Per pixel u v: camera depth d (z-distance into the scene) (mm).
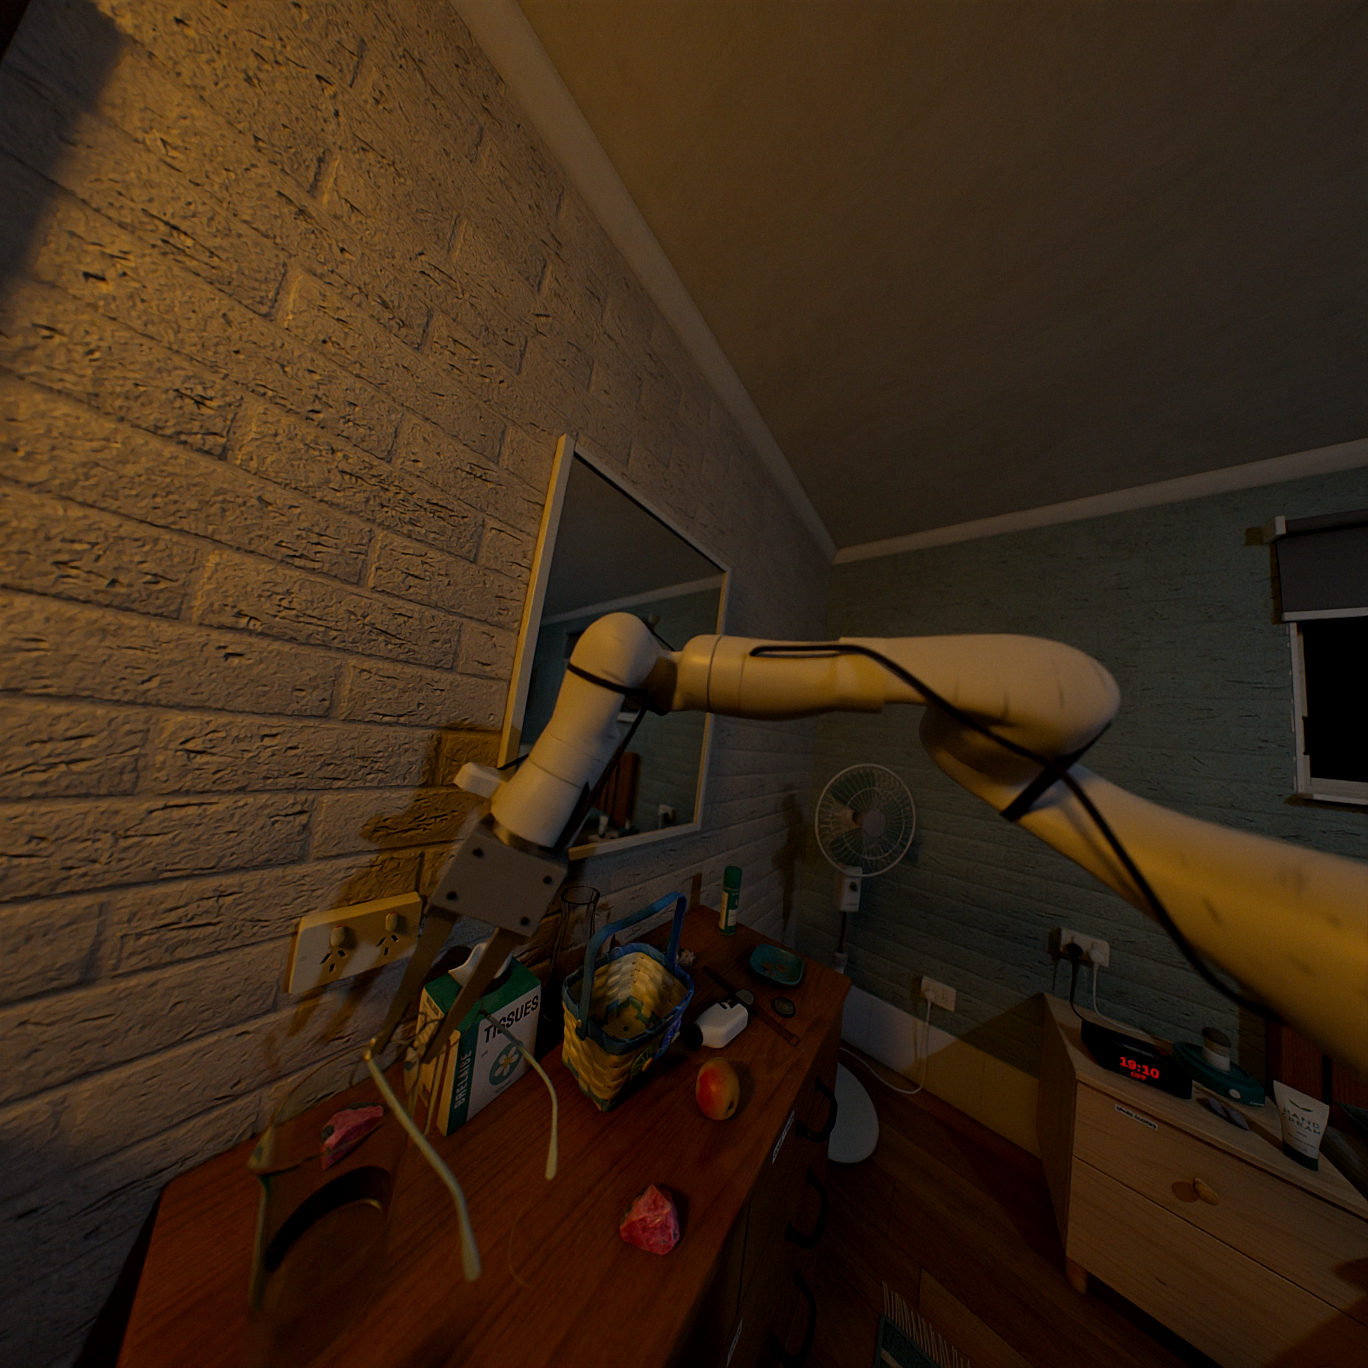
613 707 278
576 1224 310
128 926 284
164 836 298
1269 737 913
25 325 237
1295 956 135
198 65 286
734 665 263
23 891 246
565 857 294
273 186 326
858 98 495
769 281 734
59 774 257
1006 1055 1143
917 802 1442
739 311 798
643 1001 563
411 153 410
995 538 1400
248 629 335
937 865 1363
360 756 410
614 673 275
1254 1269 620
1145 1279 695
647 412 764
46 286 243
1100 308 693
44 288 243
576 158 566
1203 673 1007
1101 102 467
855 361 875
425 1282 263
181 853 306
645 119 537
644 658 286
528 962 591
